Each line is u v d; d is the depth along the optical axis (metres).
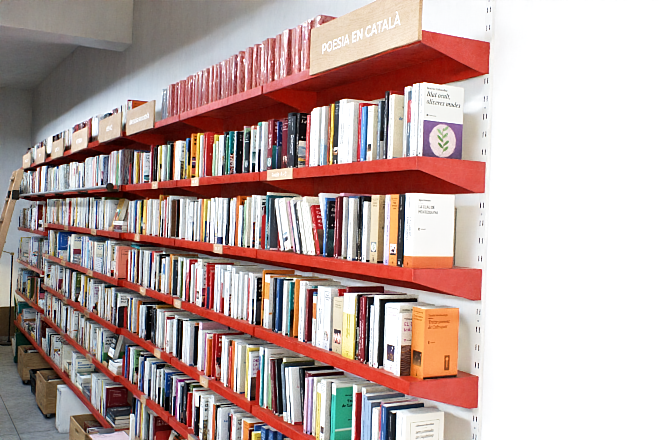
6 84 10.087
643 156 1.657
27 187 8.700
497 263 2.056
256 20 3.590
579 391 1.793
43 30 5.355
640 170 1.662
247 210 3.015
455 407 2.194
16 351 8.891
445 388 2.034
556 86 1.888
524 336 1.958
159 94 4.994
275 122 2.850
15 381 7.948
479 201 2.112
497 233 2.060
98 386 5.146
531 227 1.948
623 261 1.694
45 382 6.528
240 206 3.102
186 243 3.621
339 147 2.390
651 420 1.618
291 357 2.784
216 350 3.279
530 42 1.974
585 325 1.783
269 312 2.851
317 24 2.532
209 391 3.534
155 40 5.119
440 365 2.042
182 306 3.643
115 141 5.340
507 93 2.044
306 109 2.967
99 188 4.891
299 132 2.650
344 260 2.293
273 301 2.790
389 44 2.086
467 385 2.070
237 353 3.078
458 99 2.061
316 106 2.989
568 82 1.854
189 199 3.757
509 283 2.013
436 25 2.335
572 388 1.812
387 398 2.230
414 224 2.019
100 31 5.547
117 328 4.687
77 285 5.977
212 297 3.363
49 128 9.067
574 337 1.811
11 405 6.972
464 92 2.205
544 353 1.894
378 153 2.182
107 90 6.366
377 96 2.594
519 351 1.972
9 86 10.242
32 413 6.720
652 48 1.646
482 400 2.093
